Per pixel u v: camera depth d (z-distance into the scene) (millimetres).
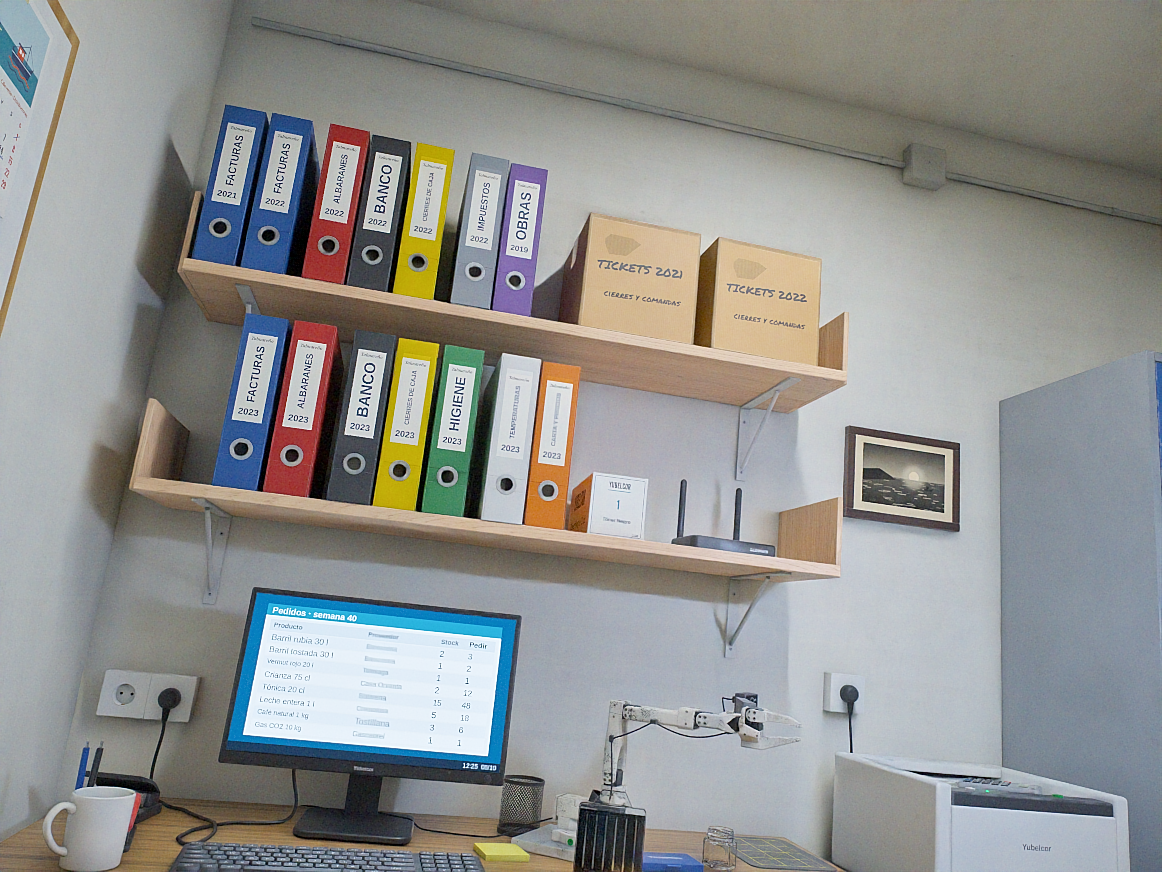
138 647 1692
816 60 2155
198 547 1751
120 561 1716
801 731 1935
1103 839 1565
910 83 2203
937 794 1520
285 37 2014
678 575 1949
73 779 1624
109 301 1514
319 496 1751
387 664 1597
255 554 1771
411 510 1563
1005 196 2357
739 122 2227
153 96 1579
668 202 2137
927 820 1533
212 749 1683
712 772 1876
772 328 1803
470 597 1844
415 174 1692
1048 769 1876
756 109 2246
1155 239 2437
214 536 1762
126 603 1703
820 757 1932
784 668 1957
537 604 1870
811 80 2231
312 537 1801
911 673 2019
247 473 1518
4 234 1086
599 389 2000
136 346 1690
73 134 1274
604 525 1649
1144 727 1659
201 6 1776
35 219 1196
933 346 2212
